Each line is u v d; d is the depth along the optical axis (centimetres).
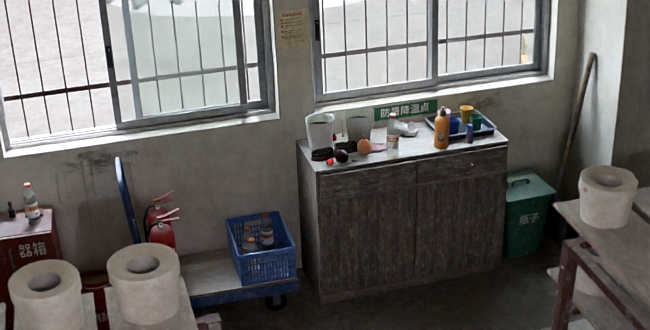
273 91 464.4
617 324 231.7
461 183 450.4
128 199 452.6
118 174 418.9
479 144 446.6
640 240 228.9
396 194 444.2
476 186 453.4
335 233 445.5
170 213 431.7
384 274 463.0
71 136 451.7
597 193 232.4
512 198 474.7
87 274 472.2
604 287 214.4
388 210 447.0
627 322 231.9
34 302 199.1
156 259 216.0
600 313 237.6
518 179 487.2
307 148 456.7
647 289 206.8
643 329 195.4
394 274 464.5
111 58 438.5
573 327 269.9
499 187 457.0
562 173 490.8
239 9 443.1
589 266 222.6
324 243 446.5
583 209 240.3
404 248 459.0
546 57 492.7
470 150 472.1
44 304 199.6
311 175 440.3
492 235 469.0
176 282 212.6
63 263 213.6
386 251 457.2
